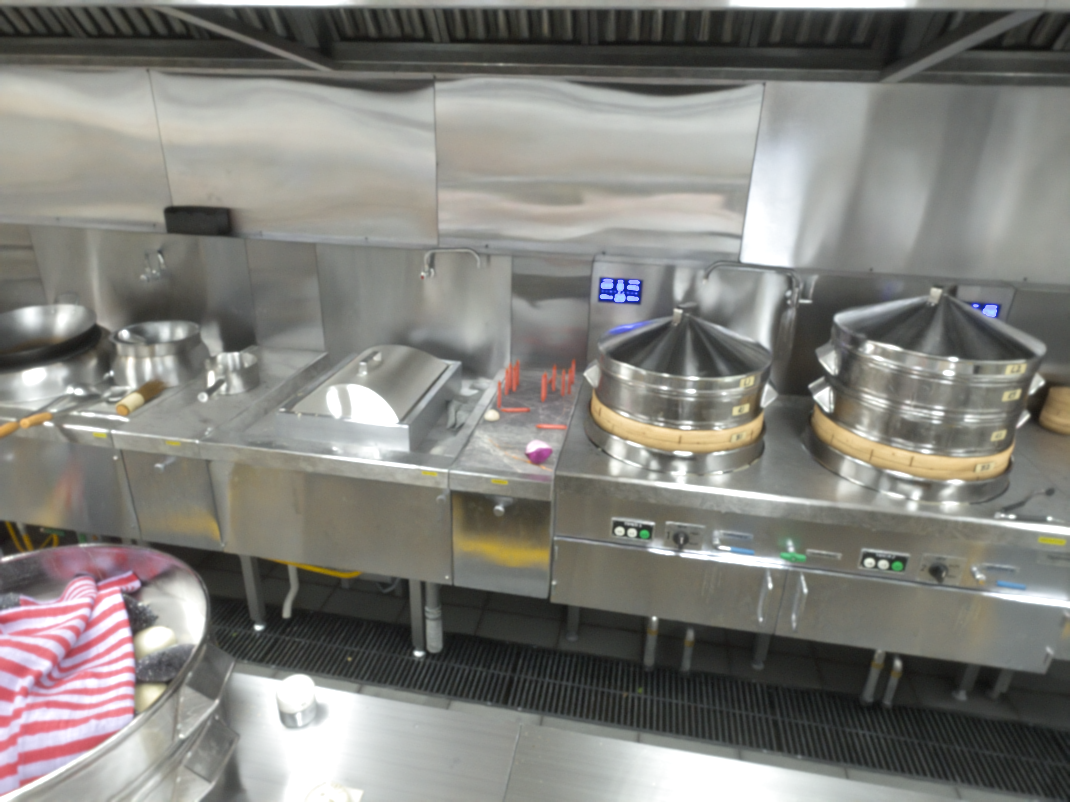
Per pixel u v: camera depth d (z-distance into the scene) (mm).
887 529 1802
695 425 1895
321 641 2387
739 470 1964
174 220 2721
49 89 2710
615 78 2322
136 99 2660
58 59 2567
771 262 2461
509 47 2222
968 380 1705
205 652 982
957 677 2216
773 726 2245
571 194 2496
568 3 1386
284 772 1040
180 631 1105
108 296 2897
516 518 1962
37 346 2651
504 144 2471
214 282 2777
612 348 2008
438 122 2484
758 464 2002
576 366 2630
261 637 2422
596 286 2494
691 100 2305
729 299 2426
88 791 810
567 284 2511
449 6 1443
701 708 2177
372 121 2526
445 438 2247
